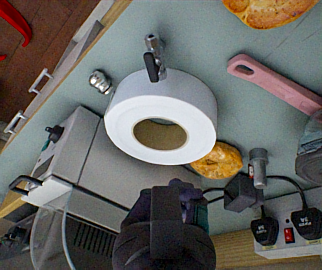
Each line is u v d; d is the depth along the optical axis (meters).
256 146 0.477
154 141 0.443
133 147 0.438
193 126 0.376
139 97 0.348
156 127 0.460
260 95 0.387
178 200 0.139
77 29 1.381
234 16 0.305
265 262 0.682
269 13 0.269
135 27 0.333
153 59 0.298
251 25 0.282
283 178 0.533
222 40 0.330
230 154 0.466
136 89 0.359
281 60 0.339
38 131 0.540
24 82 1.777
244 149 0.489
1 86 1.840
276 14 0.268
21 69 1.690
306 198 0.547
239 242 0.763
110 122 0.396
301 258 0.624
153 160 0.460
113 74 0.397
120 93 0.377
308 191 0.551
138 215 0.176
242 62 0.328
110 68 0.389
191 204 0.201
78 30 1.295
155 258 0.130
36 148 0.593
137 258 0.142
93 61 0.384
